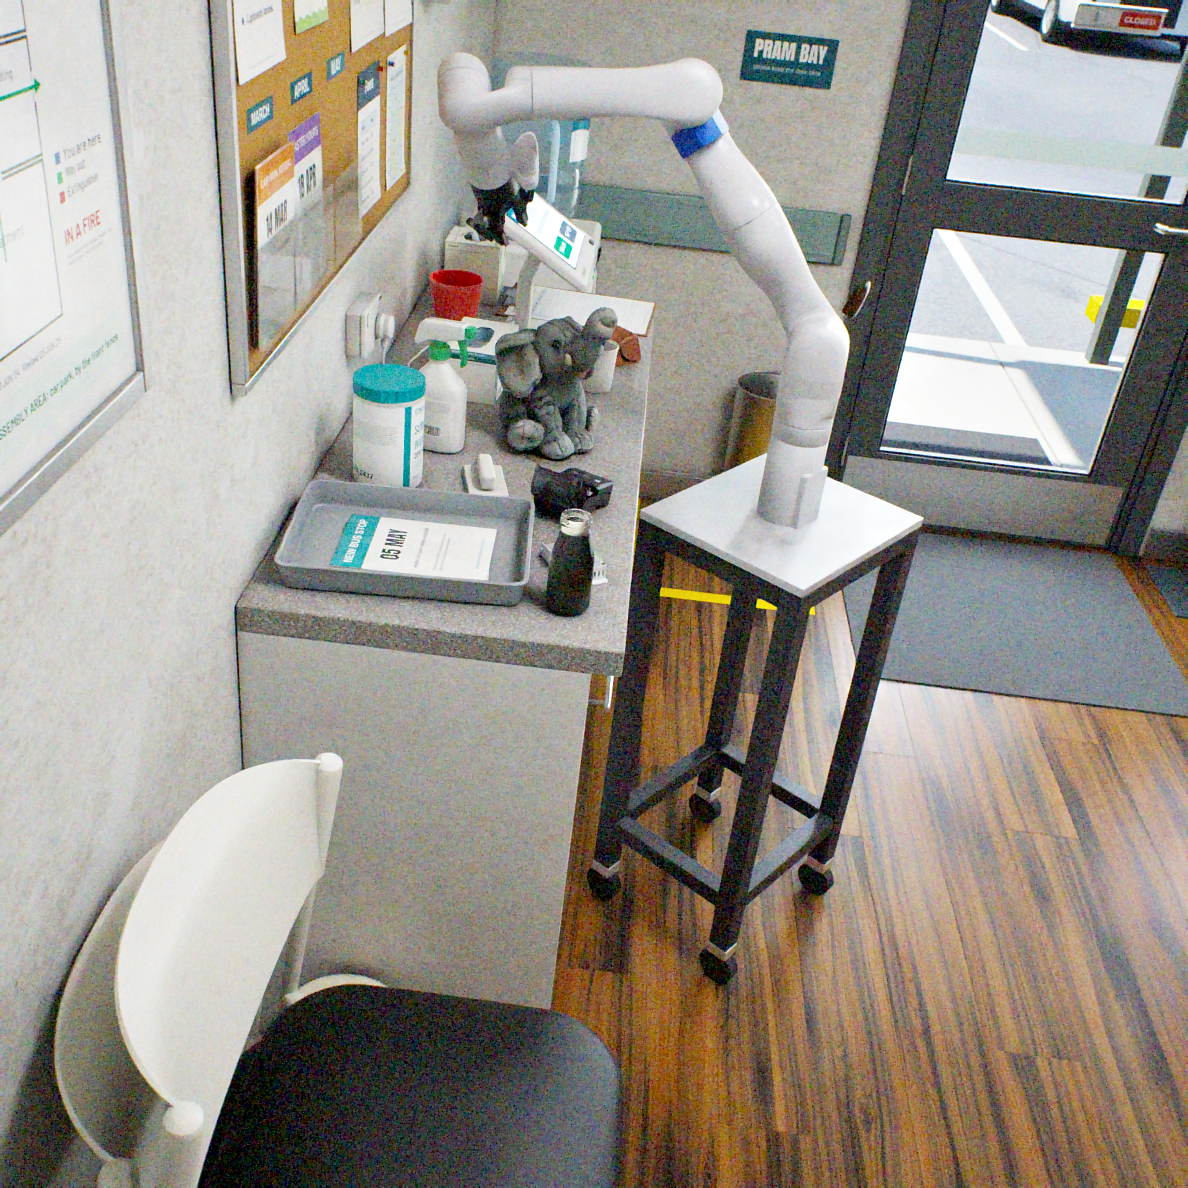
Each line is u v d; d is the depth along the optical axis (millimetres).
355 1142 1346
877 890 2571
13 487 972
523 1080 1435
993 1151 2081
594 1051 1510
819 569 1932
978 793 2875
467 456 2043
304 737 1705
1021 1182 2039
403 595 1654
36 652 1061
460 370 2208
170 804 1456
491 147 1830
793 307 1939
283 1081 1421
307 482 1907
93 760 1212
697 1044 2198
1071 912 2577
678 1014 2249
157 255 1218
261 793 1349
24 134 930
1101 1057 2270
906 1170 2034
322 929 1886
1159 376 3695
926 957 2428
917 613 3528
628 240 3591
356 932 1884
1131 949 2506
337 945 1901
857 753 2362
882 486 3926
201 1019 1188
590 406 2128
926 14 3240
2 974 1077
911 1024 2286
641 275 3639
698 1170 1994
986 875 2644
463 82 1726
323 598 1637
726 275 3623
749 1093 2124
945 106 3364
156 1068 1061
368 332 2051
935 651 3366
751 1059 2183
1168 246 3510
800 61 3325
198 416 1387
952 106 3363
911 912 2527
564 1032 1516
